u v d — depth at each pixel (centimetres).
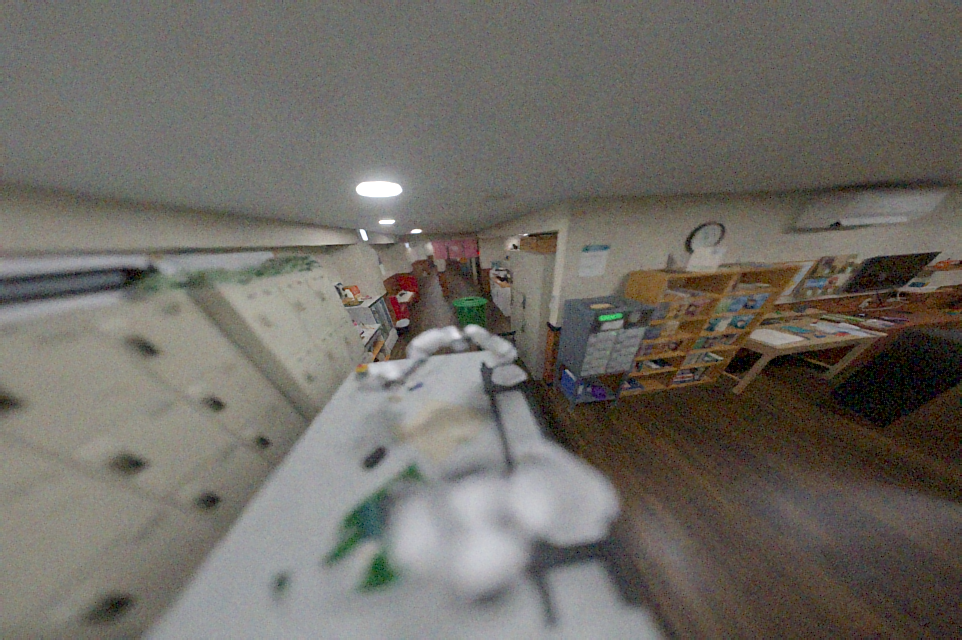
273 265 133.1
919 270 204.7
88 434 63.3
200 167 54.9
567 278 162.4
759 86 35.2
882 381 166.2
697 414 184.7
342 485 86.1
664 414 186.6
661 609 91.0
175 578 75.3
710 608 90.6
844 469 138.0
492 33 23.5
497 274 523.2
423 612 55.4
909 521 112.9
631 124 45.3
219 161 52.0
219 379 98.6
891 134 59.1
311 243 185.3
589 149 57.6
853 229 176.2
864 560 100.9
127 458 69.3
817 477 134.6
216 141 42.7
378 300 299.4
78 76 26.0
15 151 42.2
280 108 33.9
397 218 187.8
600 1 20.9
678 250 163.2
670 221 149.8
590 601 55.7
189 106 32.3
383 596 58.3
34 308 63.0
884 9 23.3
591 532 65.3
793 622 86.3
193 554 80.7
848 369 229.3
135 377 74.0
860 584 94.4
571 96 35.0
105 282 76.6
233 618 56.2
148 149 44.3
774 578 97.3
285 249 206.6
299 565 64.9
